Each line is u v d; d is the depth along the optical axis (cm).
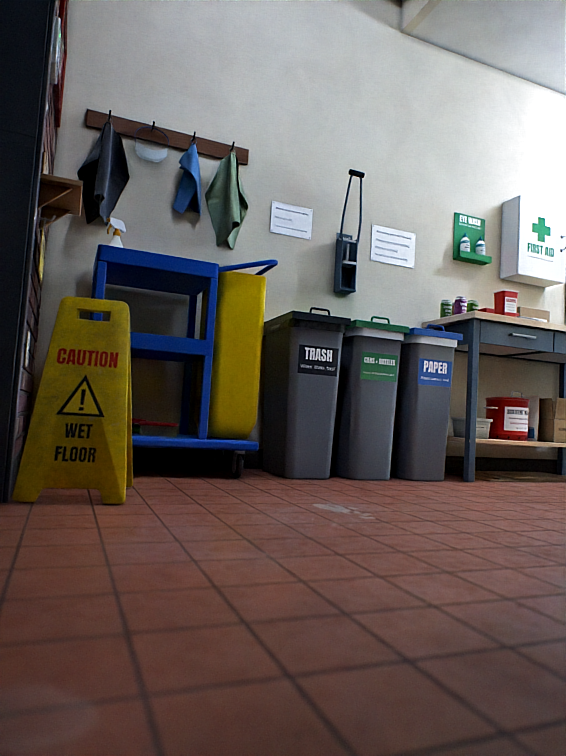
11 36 150.2
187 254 270.1
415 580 96.3
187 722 48.2
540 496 232.6
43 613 71.1
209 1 280.3
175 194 269.1
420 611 80.5
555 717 52.8
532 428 312.9
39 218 183.8
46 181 173.3
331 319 248.0
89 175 251.9
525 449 348.1
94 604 75.4
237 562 101.0
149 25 267.9
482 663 64.0
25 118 150.7
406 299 318.4
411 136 324.9
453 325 301.3
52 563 93.4
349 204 306.6
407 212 321.4
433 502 195.0
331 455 272.0
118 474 155.3
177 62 272.4
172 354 228.6
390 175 318.0
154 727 47.2
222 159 275.3
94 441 156.7
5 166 148.3
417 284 321.9
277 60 293.5
